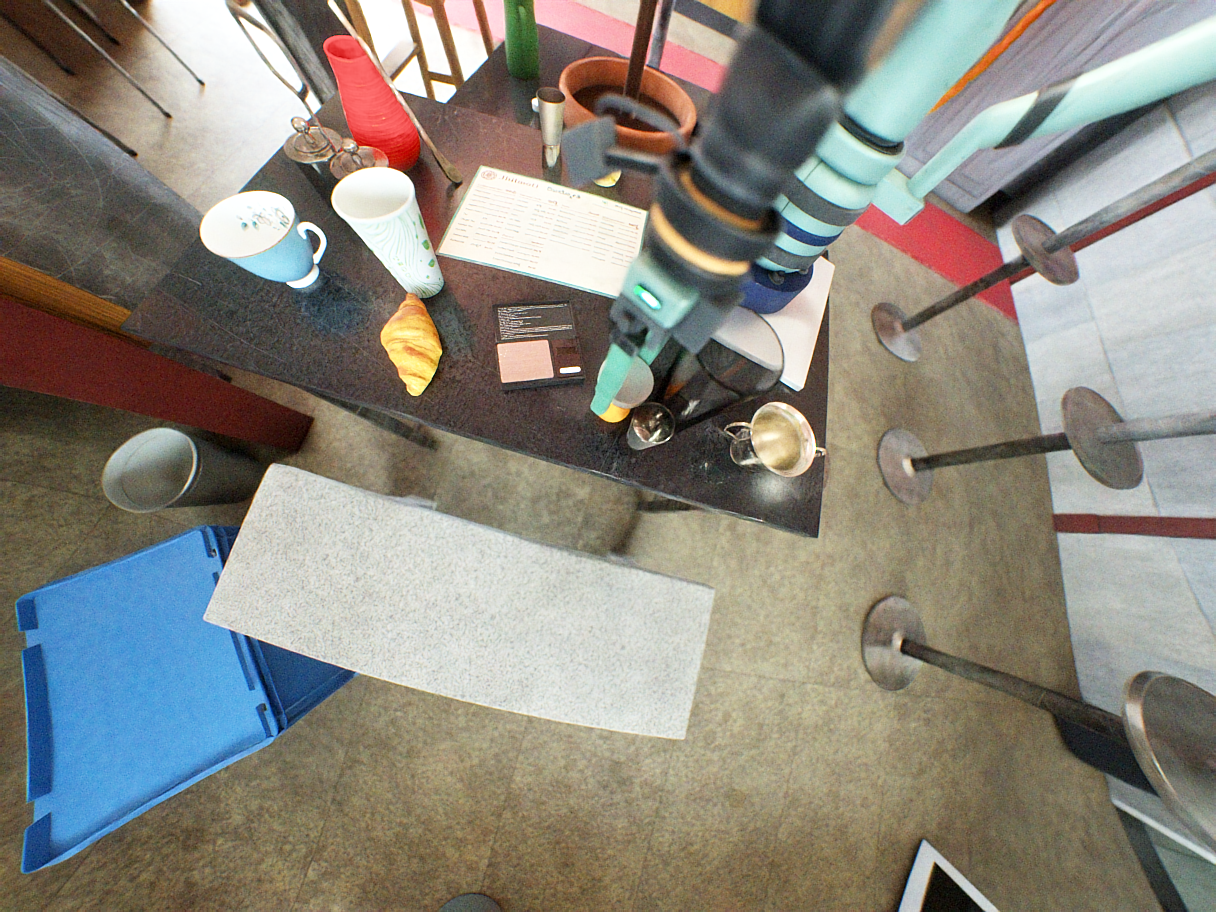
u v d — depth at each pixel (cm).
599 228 38.6
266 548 47.2
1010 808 109.3
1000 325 186.1
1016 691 73.9
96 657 47.6
